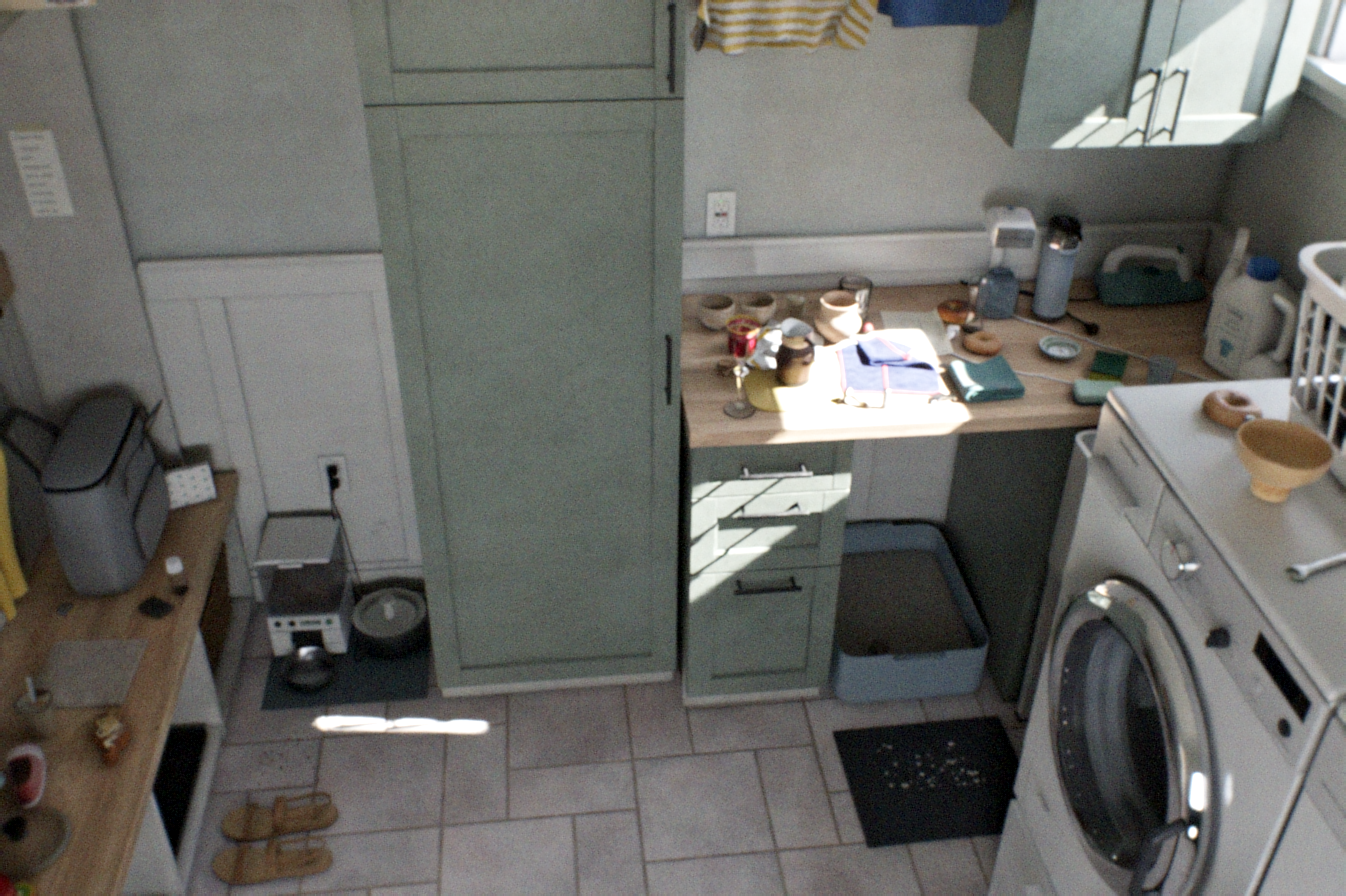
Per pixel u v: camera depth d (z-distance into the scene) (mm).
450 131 2395
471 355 2677
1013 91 2743
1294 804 1627
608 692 3337
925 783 3098
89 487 3108
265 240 3014
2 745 2551
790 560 2969
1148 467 1940
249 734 3193
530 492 2894
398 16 2274
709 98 2954
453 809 3013
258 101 2830
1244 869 1734
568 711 3279
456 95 2358
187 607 2897
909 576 3625
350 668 3385
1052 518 2997
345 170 2943
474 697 3313
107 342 3058
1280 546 1736
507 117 2393
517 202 2499
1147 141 2798
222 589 3351
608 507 2946
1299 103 2920
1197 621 1817
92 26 2699
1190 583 1831
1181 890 1862
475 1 2275
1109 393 2066
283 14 2733
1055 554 2944
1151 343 3068
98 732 2524
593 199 2515
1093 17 2634
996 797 3067
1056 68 2686
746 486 2831
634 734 3218
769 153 3048
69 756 2531
